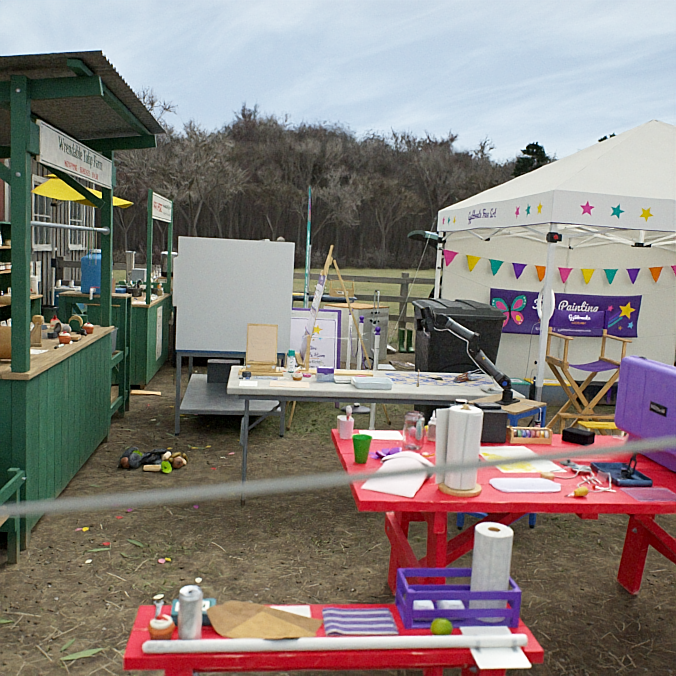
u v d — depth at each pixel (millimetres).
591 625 3083
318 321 7119
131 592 3149
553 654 2835
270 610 2201
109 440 5483
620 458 3060
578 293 8077
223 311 5627
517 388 7635
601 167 5213
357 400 4241
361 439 2744
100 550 3545
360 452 2761
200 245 5535
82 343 4428
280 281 5661
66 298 6023
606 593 3391
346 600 3184
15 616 2900
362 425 6394
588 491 2530
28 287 3385
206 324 5621
